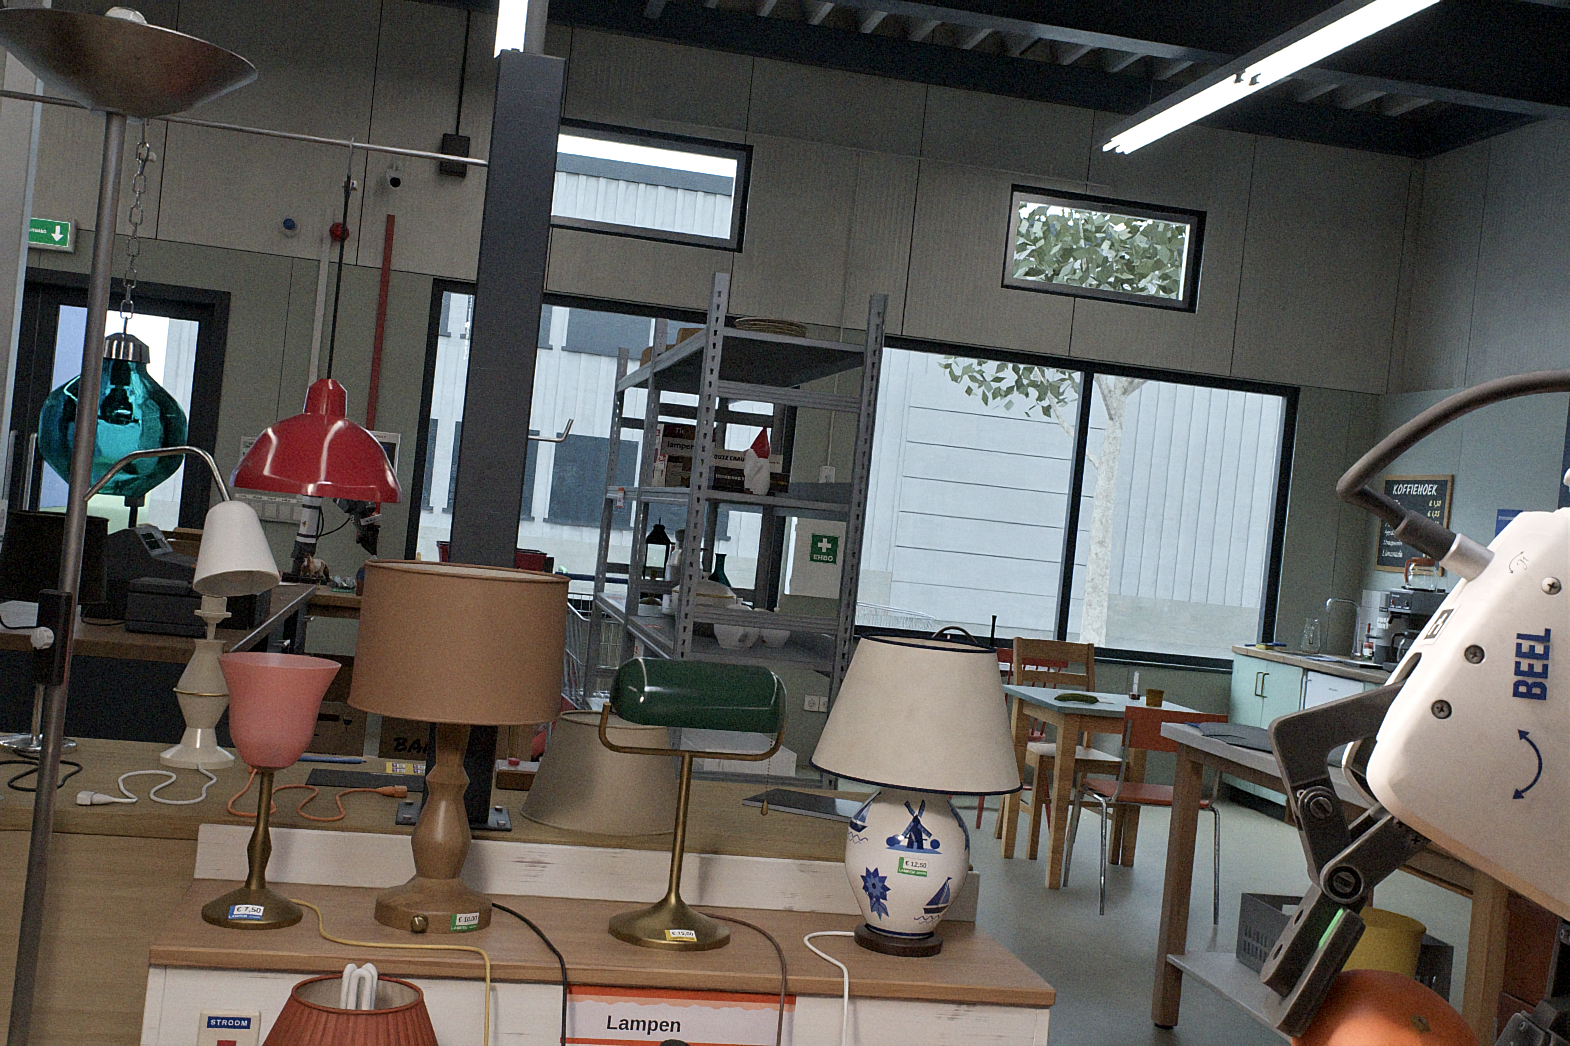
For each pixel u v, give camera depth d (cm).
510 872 245.3
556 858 246.5
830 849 263.0
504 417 252.3
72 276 864.4
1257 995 456.1
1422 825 47.9
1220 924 643.6
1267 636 1000.5
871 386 436.9
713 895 251.1
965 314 956.9
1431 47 783.6
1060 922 617.4
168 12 872.0
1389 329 1007.3
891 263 948.0
